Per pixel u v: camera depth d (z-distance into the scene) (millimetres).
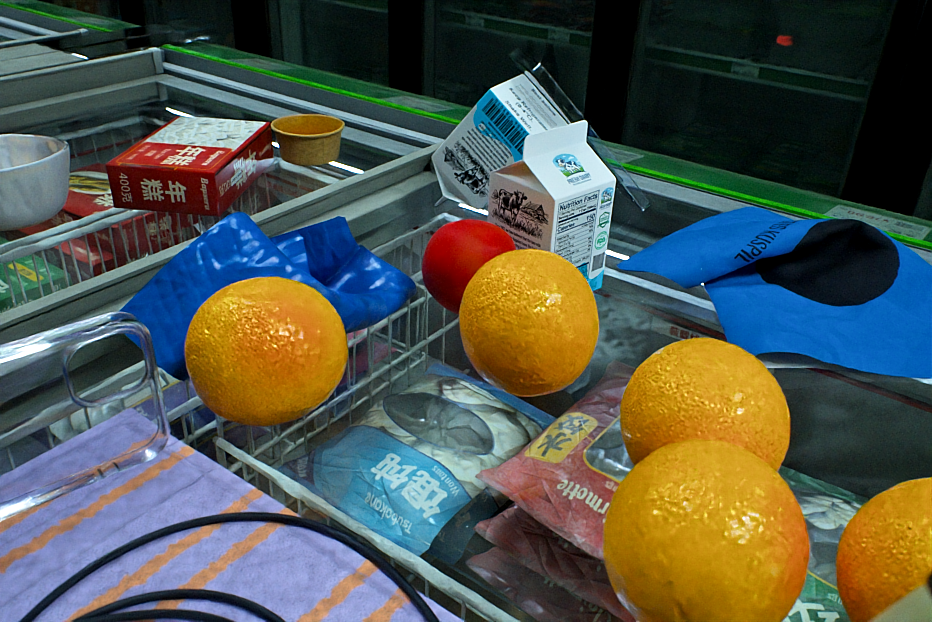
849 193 1587
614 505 319
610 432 660
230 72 1076
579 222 526
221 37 2985
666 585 287
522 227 530
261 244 468
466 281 497
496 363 427
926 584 149
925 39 1511
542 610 649
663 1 2138
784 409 363
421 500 672
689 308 742
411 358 998
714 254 572
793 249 578
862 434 703
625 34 1766
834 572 543
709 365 361
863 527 303
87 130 1068
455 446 720
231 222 472
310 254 512
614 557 307
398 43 2130
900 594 281
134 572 342
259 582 339
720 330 743
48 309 499
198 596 329
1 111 956
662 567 288
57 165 679
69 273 930
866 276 580
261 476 807
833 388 702
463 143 649
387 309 517
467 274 495
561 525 595
